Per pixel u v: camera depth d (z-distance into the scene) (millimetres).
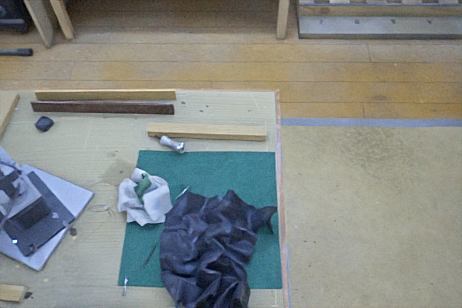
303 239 1812
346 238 1812
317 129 2135
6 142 1122
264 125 1141
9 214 908
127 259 938
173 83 2323
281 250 947
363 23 2507
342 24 2505
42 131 1140
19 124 1155
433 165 2008
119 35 2545
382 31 2466
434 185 1949
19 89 1226
